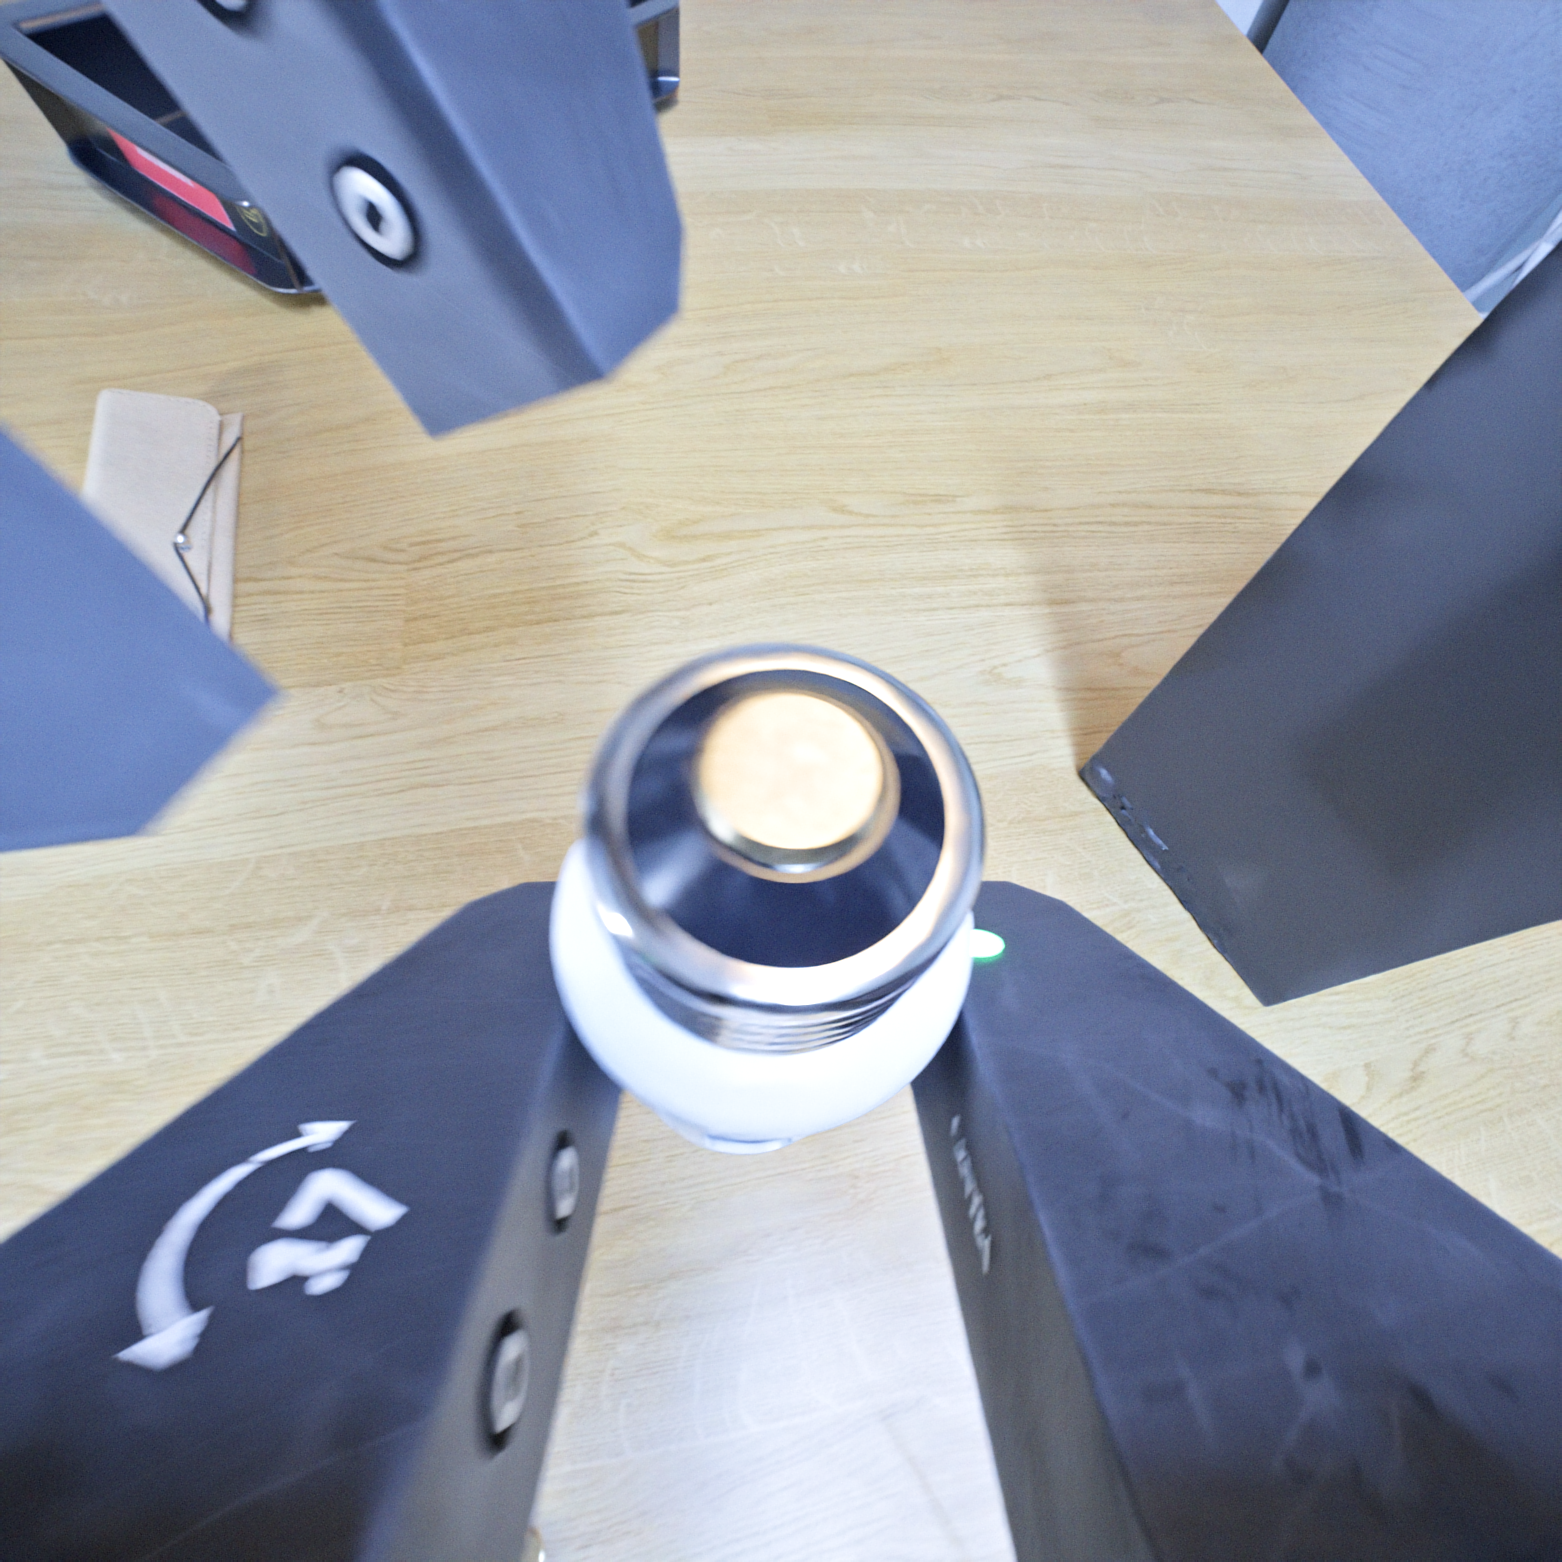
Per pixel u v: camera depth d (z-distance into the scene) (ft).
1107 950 0.267
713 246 1.390
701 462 1.166
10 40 1.183
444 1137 0.186
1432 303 1.542
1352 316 1.492
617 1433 0.692
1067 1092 0.203
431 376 0.217
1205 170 1.677
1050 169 1.611
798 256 1.395
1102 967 0.257
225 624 0.986
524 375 0.201
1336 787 0.680
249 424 1.145
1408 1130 0.857
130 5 0.166
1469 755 0.561
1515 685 0.511
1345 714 0.639
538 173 0.168
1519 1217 0.826
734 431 1.196
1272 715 0.706
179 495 1.025
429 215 0.173
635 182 0.188
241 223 1.212
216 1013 0.811
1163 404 1.313
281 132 0.172
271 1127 0.186
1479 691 0.533
